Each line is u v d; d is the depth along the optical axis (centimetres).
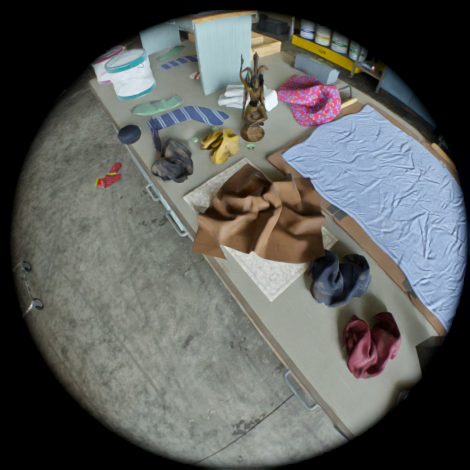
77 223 151.2
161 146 62.6
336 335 39.4
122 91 71.9
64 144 194.3
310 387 35.7
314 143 60.6
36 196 165.4
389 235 47.4
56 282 131.2
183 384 106.5
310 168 56.3
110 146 187.3
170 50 94.4
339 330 39.8
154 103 71.5
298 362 37.6
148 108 69.8
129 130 61.5
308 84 74.7
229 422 98.1
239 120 67.1
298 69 82.3
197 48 58.6
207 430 96.3
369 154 58.9
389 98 220.6
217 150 56.5
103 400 101.0
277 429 96.0
